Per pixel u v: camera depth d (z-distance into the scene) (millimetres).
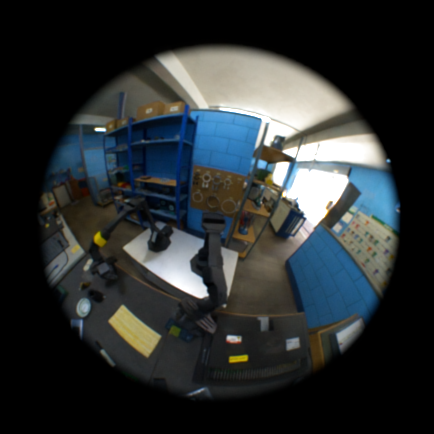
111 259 308
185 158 1138
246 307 954
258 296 1092
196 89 772
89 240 989
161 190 1392
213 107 1373
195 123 838
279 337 220
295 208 2060
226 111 719
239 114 727
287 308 925
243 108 1249
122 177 1437
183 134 731
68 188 1136
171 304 345
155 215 1825
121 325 175
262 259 1696
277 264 1633
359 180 890
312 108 527
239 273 1383
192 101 948
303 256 1245
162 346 180
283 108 852
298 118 917
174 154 1119
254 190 1352
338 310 367
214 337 228
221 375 112
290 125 1258
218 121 814
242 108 1257
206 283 246
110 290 271
